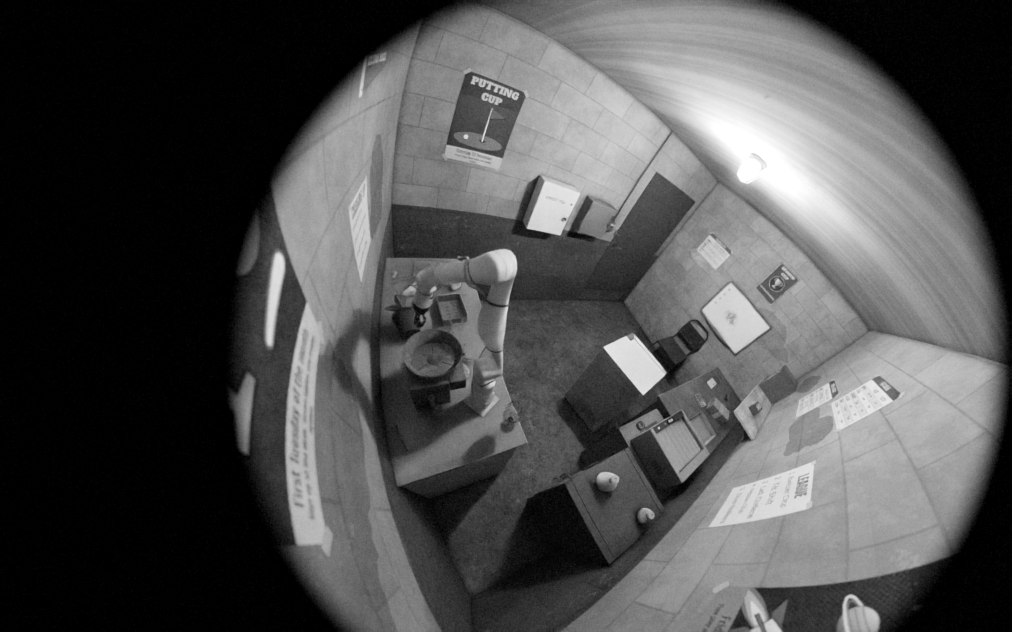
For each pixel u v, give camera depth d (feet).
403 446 2.308
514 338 7.776
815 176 2.143
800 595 0.922
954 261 0.880
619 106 4.364
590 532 3.002
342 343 1.336
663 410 6.342
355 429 1.329
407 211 4.028
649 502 3.808
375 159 1.783
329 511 0.629
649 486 4.017
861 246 2.517
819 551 1.160
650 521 3.580
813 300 6.775
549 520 4.249
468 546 3.752
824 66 0.648
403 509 1.939
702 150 5.460
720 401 8.053
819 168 1.903
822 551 1.139
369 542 0.894
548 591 2.652
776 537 1.641
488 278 1.794
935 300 1.459
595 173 5.931
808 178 2.350
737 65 1.242
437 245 5.247
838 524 1.255
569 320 9.908
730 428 7.402
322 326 0.986
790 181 2.946
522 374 7.157
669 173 7.017
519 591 2.922
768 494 2.439
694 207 9.147
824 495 1.696
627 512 3.489
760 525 1.971
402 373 2.774
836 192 2.020
